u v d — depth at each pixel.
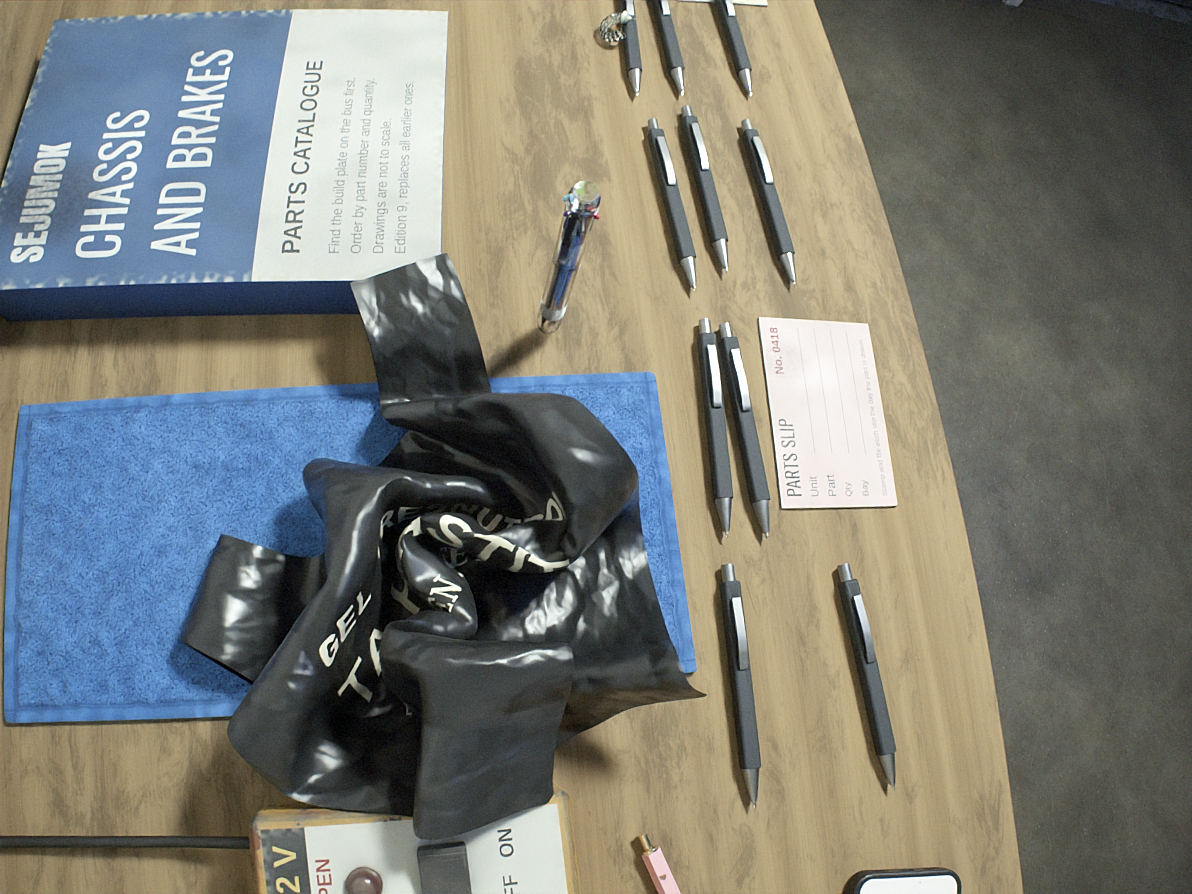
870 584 0.467
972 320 1.491
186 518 0.405
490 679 0.311
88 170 0.415
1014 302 1.529
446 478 0.385
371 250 0.430
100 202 0.411
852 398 0.501
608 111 0.541
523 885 0.328
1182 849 1.231
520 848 0.333
